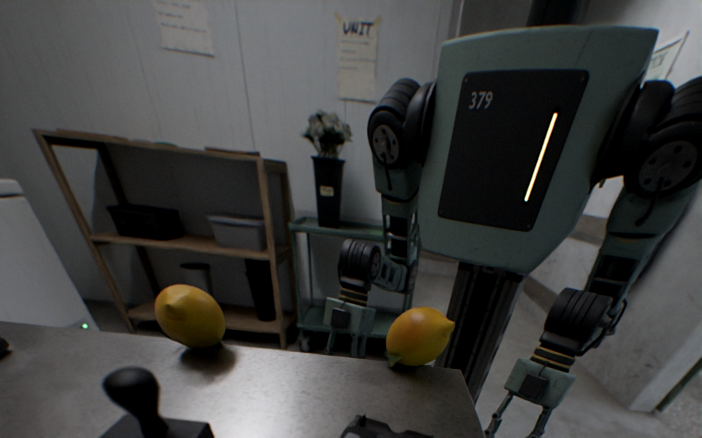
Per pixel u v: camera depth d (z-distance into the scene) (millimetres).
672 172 390
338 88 1640
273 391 273
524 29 379
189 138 1803
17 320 1580
